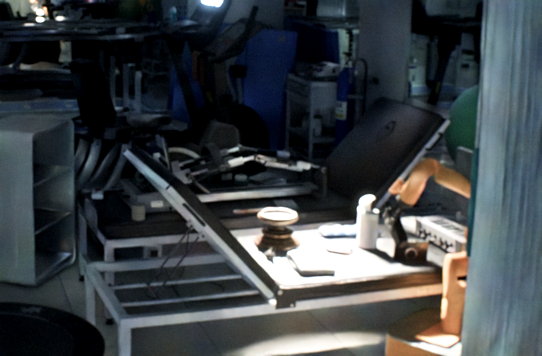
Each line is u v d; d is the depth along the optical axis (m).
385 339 4.548
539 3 2.470
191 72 10.100
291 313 4.901
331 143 8.152
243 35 5.798
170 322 3.734
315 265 3.962
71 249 5.687
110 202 5.090
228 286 5.304
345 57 7.339
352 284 3.915
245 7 9.999
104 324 4.765
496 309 2.614
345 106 7.413
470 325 2.648
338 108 7.448
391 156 5.144
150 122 5.926
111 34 8.587
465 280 4.066
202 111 7.278
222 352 4.428
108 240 4.678
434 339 3.783
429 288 4.016
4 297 5.125
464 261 3.794
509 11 2.472
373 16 7.498
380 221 5.049
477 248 2.619
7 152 5.143
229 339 4.577
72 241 5.676
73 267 5.619
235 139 6.134
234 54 5.794
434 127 5.038
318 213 4.948
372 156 5.296
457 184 3.619
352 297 3.925
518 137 2.539
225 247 3.738
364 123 5.605
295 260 4.019
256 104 9.072
